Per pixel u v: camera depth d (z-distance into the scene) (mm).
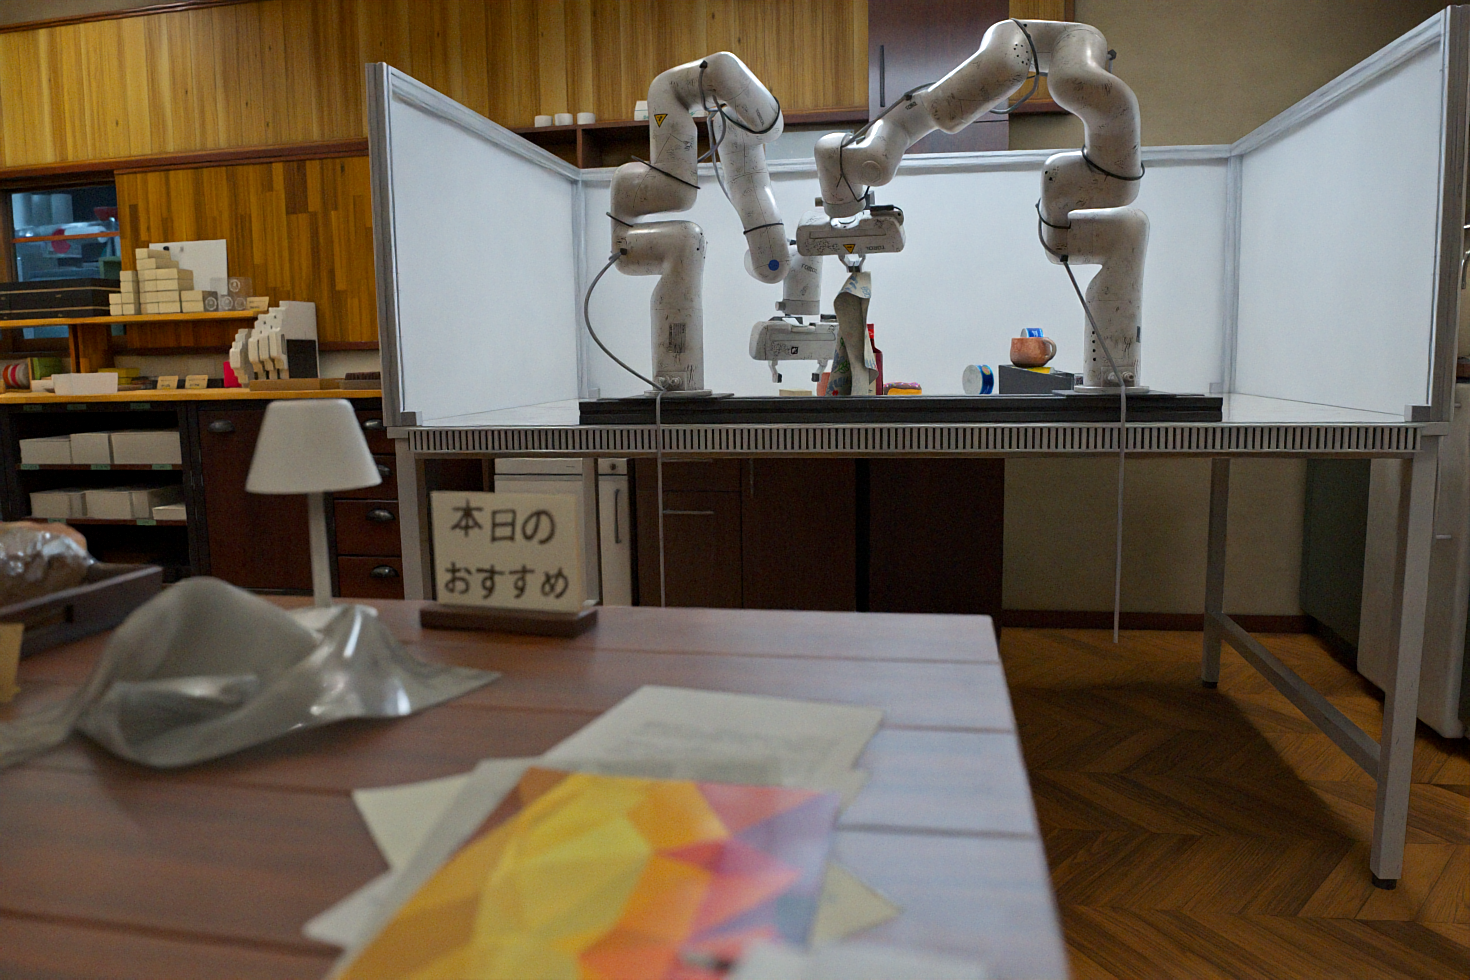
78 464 3434
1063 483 3494
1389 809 1759
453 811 456
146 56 3846
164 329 3962
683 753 522
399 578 3278
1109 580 3510
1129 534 3478
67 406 3407
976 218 2858
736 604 3281
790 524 3216
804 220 1928
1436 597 2400
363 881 399
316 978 334
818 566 3219
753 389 3018
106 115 3909
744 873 396
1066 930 1692
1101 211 1751
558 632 749
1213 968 1570
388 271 1895
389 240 1887
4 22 3949
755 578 3259
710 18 3472
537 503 761
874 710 583
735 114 1908
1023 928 359
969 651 696
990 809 455
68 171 3934
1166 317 2816
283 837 436
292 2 3717
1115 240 1734
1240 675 2995
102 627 776
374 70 1850
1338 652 3194
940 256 2887
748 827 435
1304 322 2284
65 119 3943
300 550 3326
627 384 3074
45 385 3958
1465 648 2308
